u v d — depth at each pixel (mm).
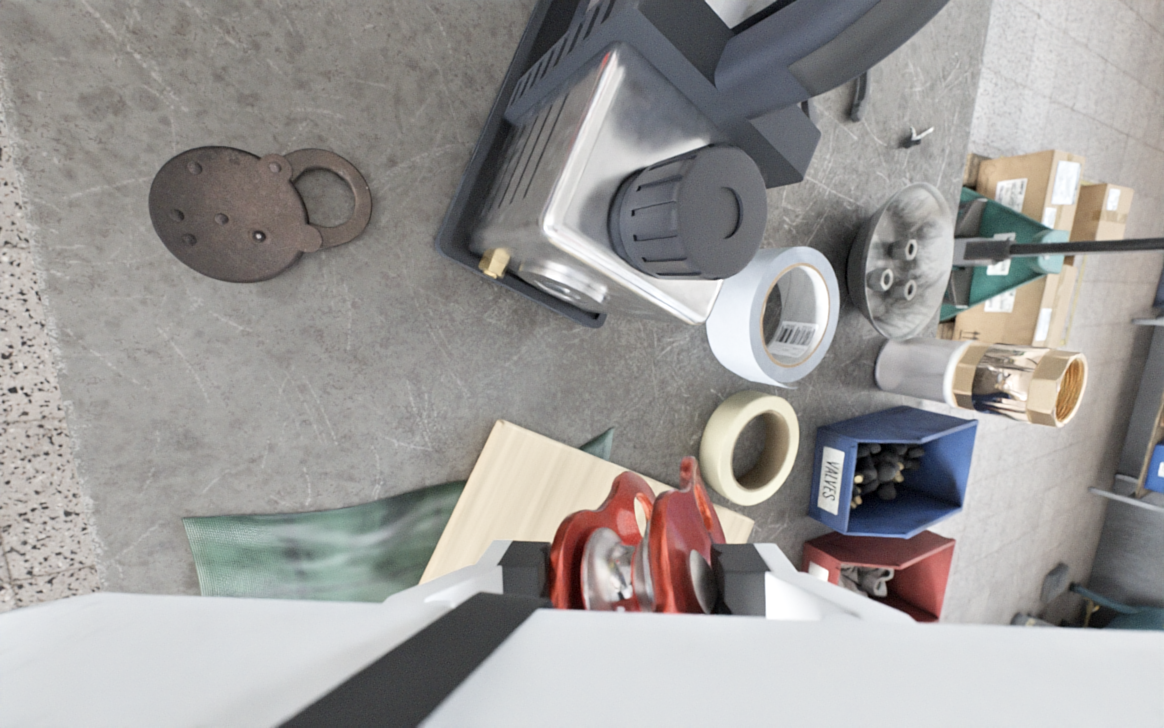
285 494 263
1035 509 3308
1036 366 403
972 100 513
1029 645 54
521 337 313
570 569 107
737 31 176
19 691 54
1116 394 3705
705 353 394
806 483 498
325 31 233
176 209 209
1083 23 2339
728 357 385
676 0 164
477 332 298
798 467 486
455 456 306
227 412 243
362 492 283
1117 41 2557
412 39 251
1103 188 2051
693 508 121
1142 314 3644
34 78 191
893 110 452
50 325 206
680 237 157
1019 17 2055
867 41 141
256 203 222
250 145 227
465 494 305
